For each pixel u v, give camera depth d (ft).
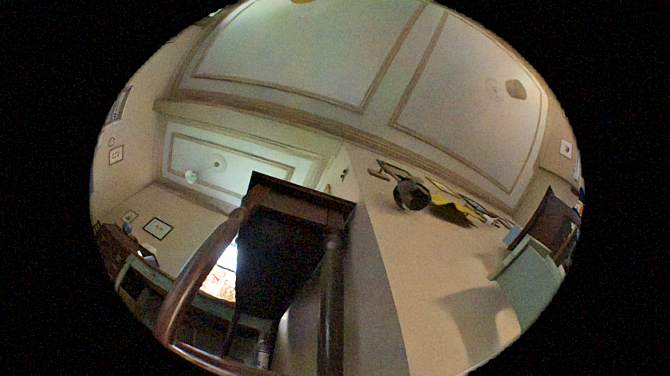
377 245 1.232
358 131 7.721
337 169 5.155
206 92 6.436
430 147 8.023
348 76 6.529
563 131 4.424
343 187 3.259
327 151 7.155
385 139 7.905
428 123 7.467
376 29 5.139
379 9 4.249
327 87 6.785
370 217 1.592
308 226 1.807
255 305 2.571
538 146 7.372
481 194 9.139
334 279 1.073
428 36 5.048
